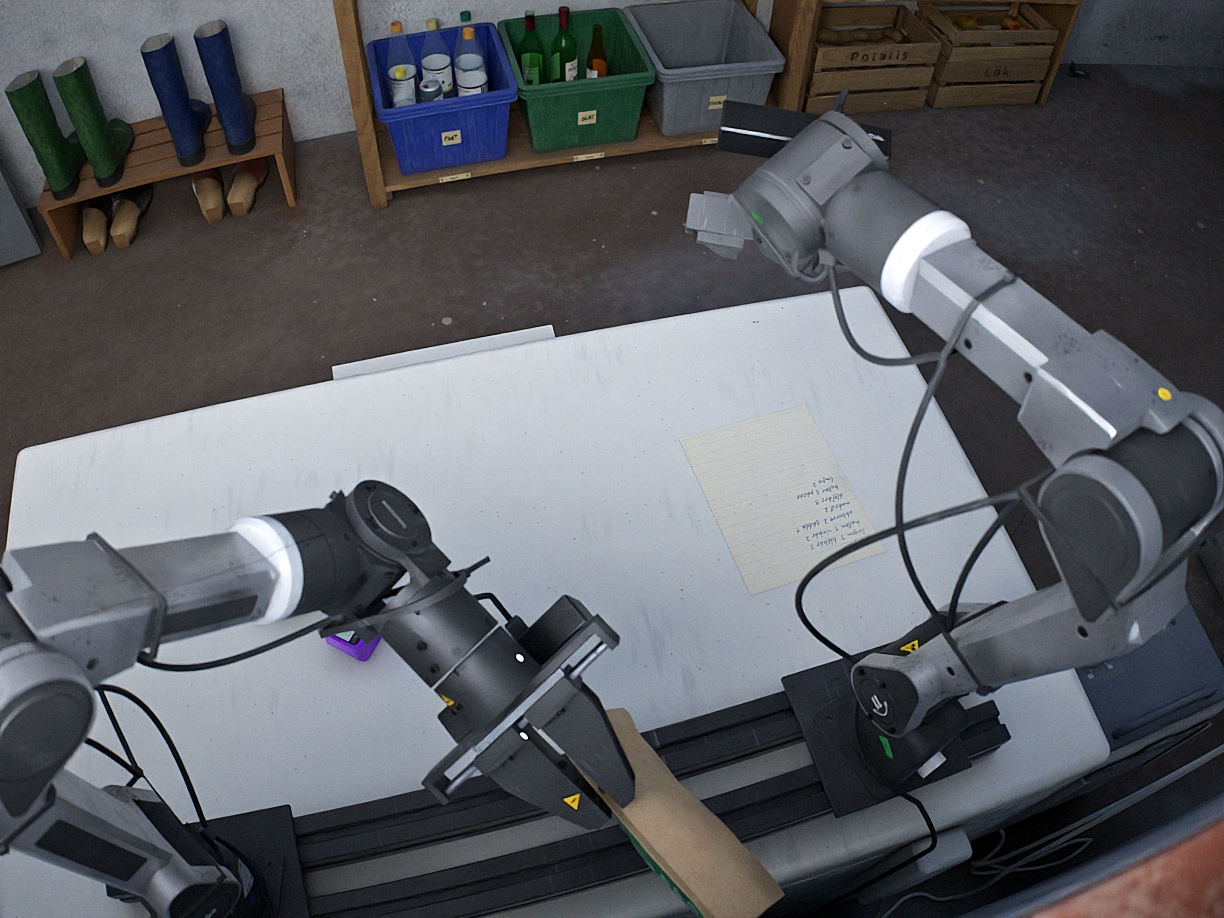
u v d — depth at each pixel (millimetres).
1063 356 393
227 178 2501
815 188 482
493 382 990
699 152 2591
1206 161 2772
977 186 2568
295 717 771
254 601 439
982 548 447
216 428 946
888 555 882
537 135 2397
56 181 2096
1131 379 381
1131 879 161
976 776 755
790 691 753
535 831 725
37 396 2032
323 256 2310
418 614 524
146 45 1973
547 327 1067
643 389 990
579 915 686
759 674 810
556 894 668
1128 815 1533
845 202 469
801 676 761
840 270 706
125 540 864
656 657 817
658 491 917
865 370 1016
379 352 2126
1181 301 2339
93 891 664
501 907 654
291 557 453
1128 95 2974
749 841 719
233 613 429
